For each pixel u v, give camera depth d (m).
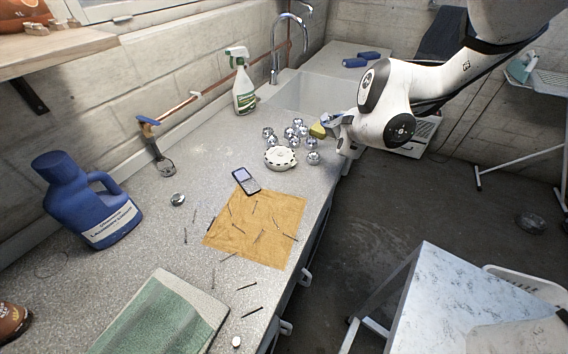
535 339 0.337
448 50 1.652
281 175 0.772
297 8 1.429
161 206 0.670
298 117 1.029
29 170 0.528
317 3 1.679
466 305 0.498
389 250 1.567
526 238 1.663
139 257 0.562
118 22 0.631
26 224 0.556
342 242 1.599
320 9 1.768
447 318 0.480
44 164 0.421
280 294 0.512
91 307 0.484
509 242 1.636
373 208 1.813
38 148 0.529
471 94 1.881
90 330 0.456
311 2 1.582
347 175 2.062
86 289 0.508
